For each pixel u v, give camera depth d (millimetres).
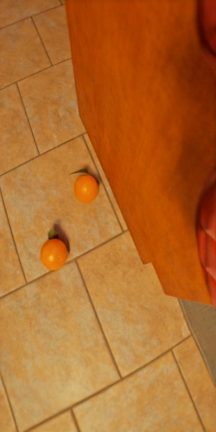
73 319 592
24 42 848
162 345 576
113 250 640
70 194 680
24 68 810
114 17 243
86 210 668
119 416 529
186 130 202
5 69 810
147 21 188
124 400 539
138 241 577
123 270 626
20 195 678
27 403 533
